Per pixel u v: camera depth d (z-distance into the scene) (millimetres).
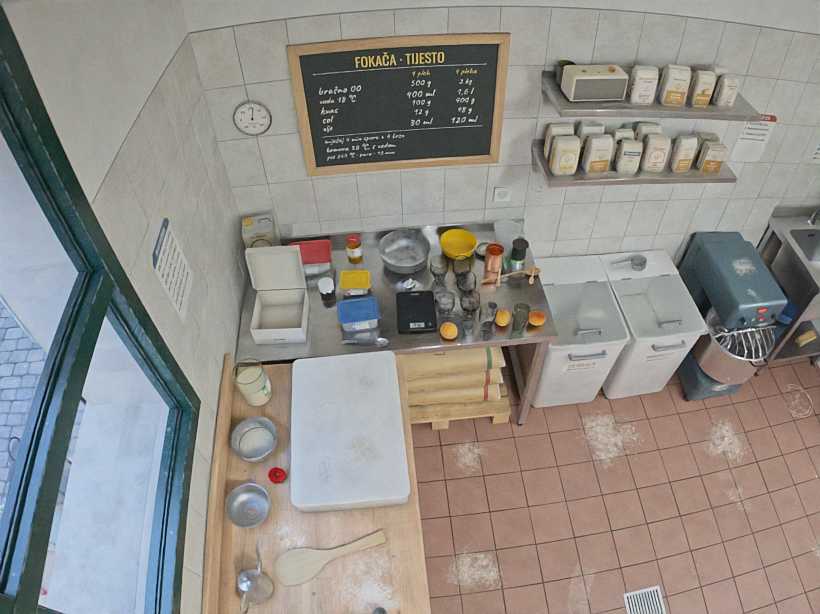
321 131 2208
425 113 2191
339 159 2325
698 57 2052
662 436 2890
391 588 1615
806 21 1893
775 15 1879
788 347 3035
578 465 2807
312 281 2526
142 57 1411
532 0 1854
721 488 2651
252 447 1938
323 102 2105
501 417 2942
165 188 1608
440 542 2561
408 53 1978
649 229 2842
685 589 2310
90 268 1184
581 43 2001
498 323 2300
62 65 978
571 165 2178
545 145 2260
